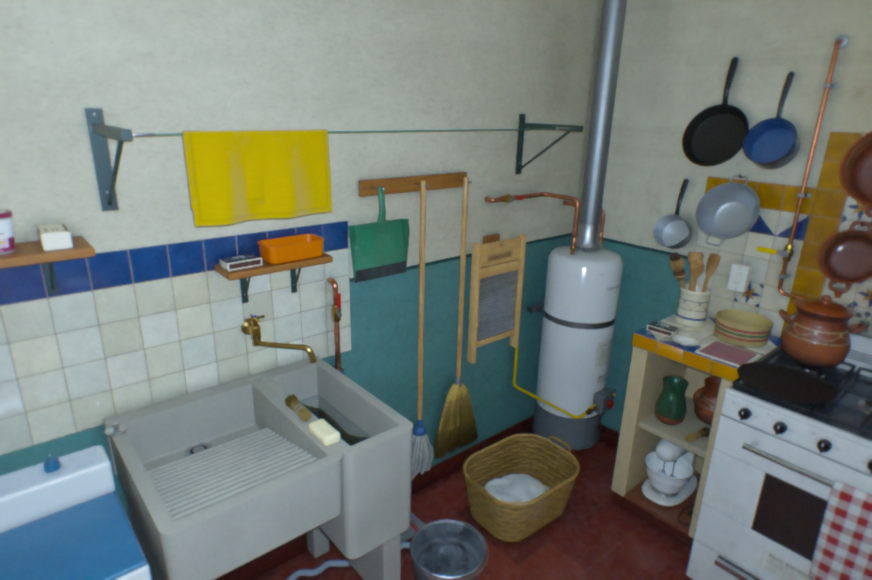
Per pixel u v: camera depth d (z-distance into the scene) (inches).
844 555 65.33
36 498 52.84
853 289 82.48
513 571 88.47
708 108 91.68
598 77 94.88
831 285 80.40
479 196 96.58
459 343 99.09
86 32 54.83
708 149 92.60
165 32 59.24
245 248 71.27
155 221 63.50
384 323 90.00
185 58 61.14
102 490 56.69
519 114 97.63
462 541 84.81
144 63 58.73
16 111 52.92
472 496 96.35
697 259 95.48
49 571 47.33
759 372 77.64
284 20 67.04
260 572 86.39
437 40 82.30
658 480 97.16
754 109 88.02
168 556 49.29
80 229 58.88
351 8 72.21
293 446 65.80
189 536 49.60
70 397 62.45
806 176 82.97
